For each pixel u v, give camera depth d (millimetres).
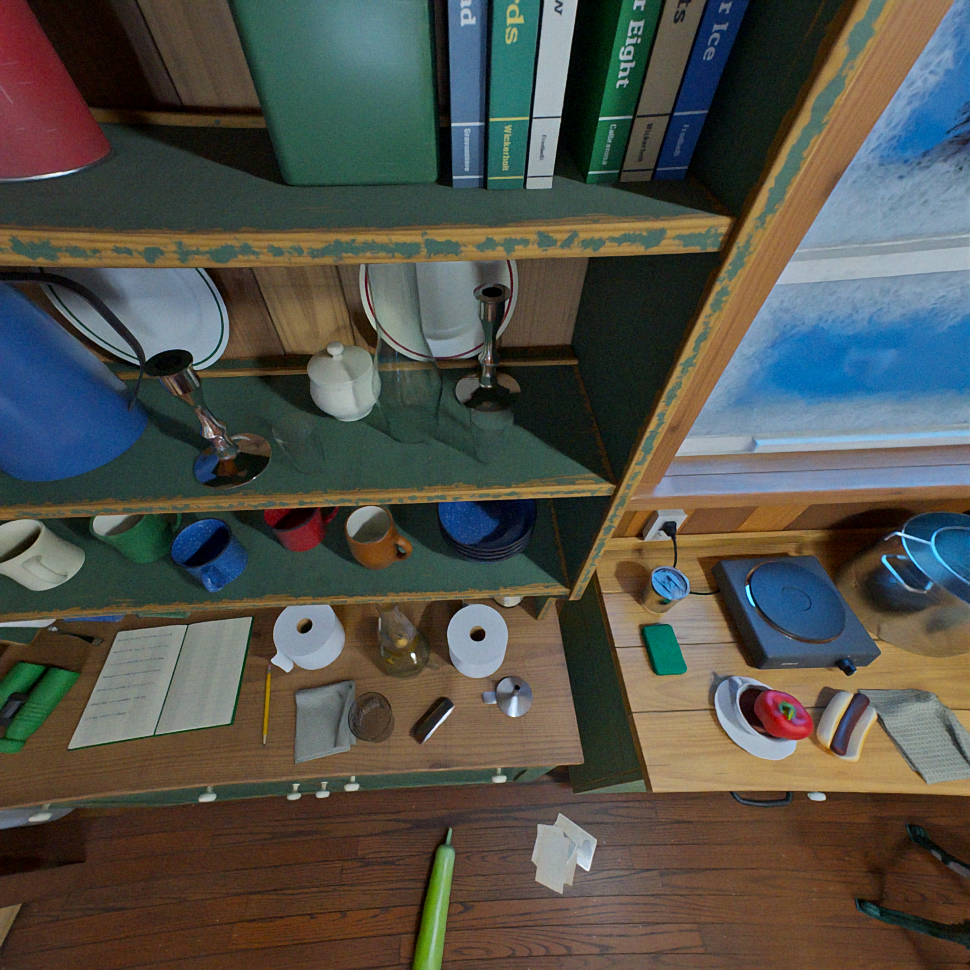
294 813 1525
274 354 637
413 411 561
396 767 860
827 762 865
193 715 914
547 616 1047
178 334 587
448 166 336
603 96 274
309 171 302
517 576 721
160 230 266
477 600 1074
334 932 1355
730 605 1024
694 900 1392
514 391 574
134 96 418
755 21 259
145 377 604
